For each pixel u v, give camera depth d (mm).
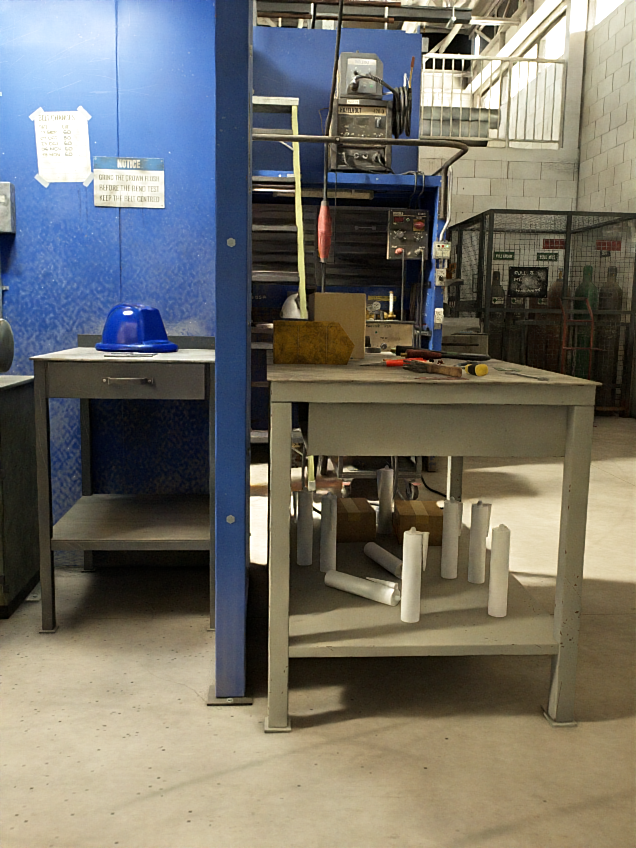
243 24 1884
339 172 4986
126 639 2506
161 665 2329
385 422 1929
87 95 2934
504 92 12971
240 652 2109
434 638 2018
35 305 3029
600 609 2838
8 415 2599
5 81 2907
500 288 9520
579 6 9347
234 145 1922
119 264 3029
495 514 4147
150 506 2949
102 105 2942
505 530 2153
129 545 2529
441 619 2143
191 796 1708
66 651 2411
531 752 1905
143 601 2831
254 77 5770
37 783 1744
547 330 8172
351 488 4688
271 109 4891
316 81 5804
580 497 1947
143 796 1705
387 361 2308
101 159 2966
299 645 1960
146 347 2706
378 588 2247
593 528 3912
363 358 2596
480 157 9516
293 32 5744
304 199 5431
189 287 3059
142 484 3157
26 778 1762
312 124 5846
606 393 8224
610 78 8755
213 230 3035
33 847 1539
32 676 2245
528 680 2278
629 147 8283
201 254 3045
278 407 1863
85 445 3062
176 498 3079
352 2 5887
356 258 5530
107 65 2923
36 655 2380
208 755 1866
